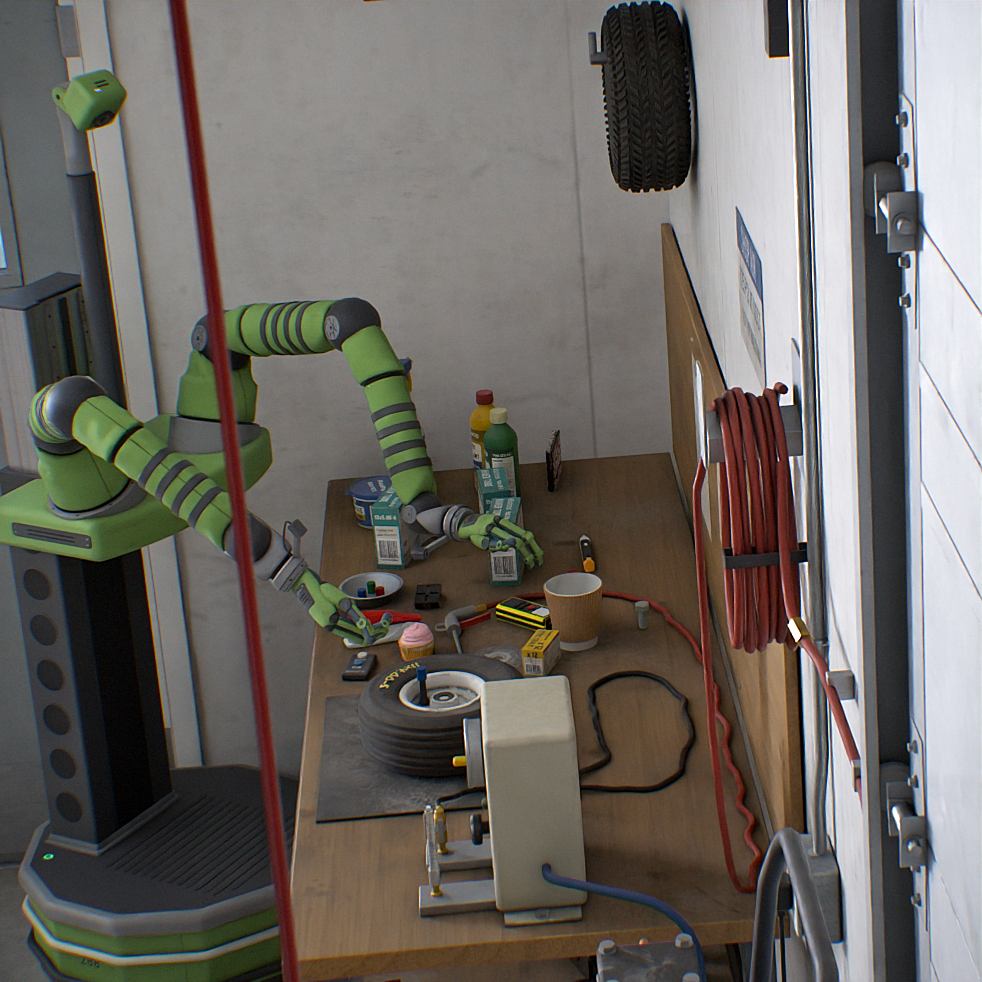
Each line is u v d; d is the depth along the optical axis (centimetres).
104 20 501.7
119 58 505.8
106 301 478.3
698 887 371.4
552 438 522.9
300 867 384.1
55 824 517.0
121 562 508.0
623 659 443.6
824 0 275.9
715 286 432.4
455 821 394.0
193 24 504.4
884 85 204.5
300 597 411.3
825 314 294.8
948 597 195.9
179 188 515.4
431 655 449.1
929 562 203.3
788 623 338.1
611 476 524.7
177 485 411.8
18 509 471.9
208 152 513.3
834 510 300.8
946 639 198.2
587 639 447.3
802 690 350.0
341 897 375.2
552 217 522.2
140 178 514.2
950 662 197.3
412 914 369.5
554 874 361.6
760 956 305.5
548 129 515.9
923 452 202.1
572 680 437.2
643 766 406.7
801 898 284.3
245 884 497.9
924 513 203.9
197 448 492.3
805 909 282.0
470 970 462.8
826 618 316.8
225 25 504.8
